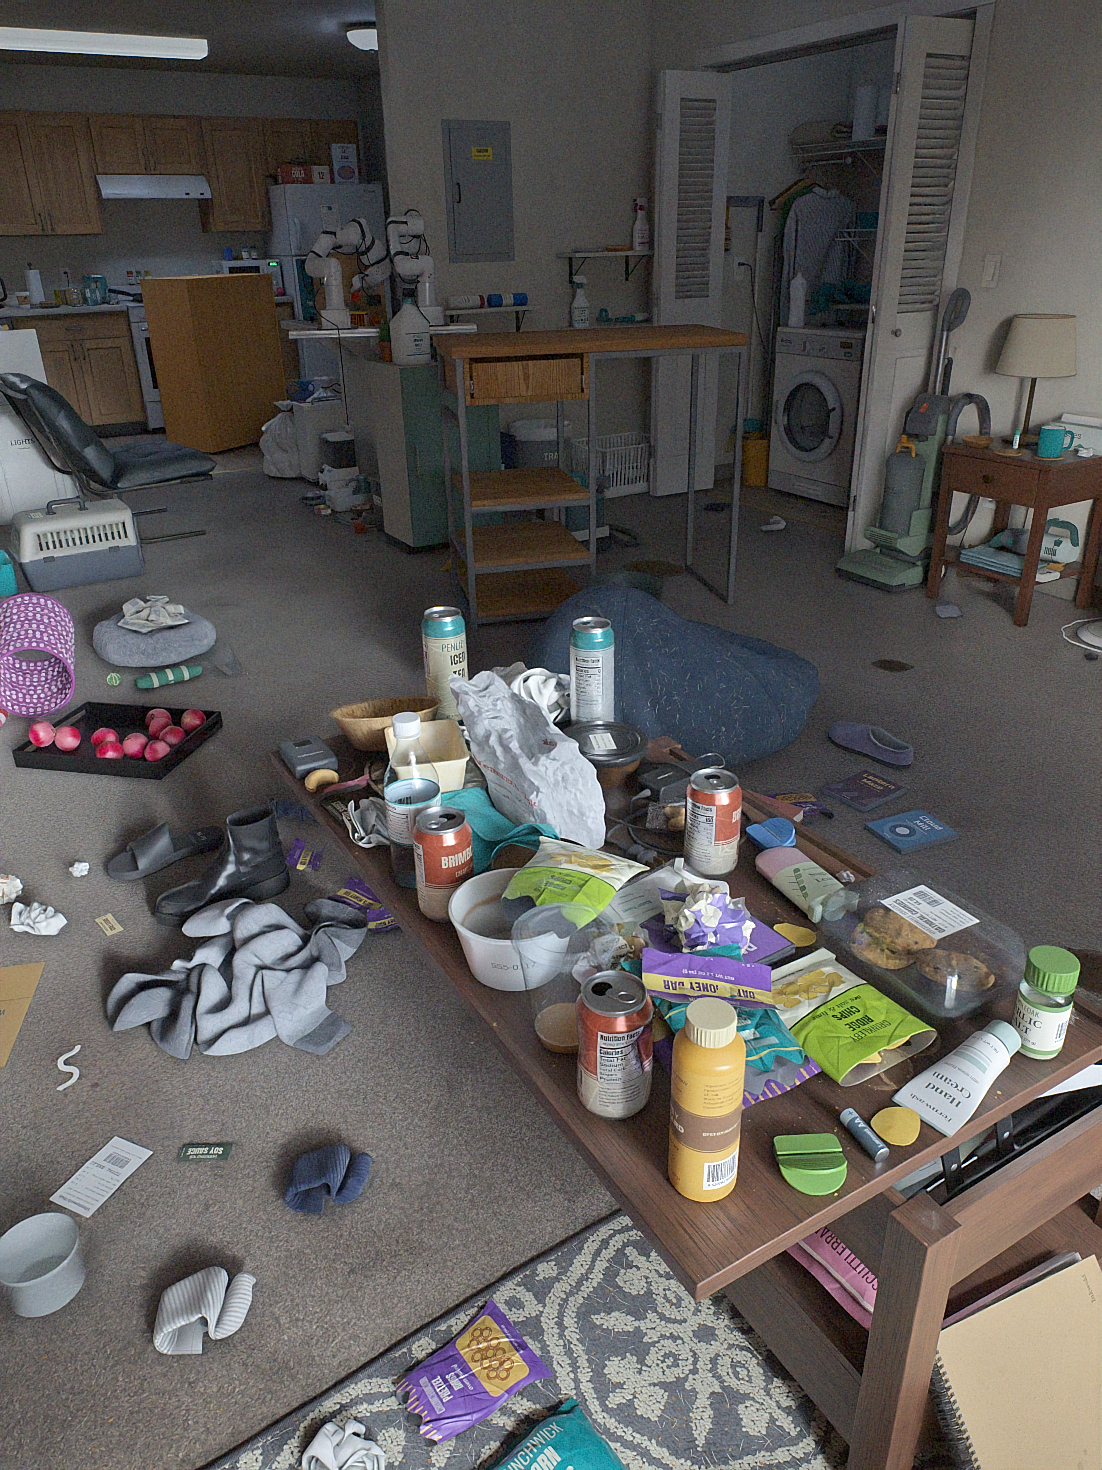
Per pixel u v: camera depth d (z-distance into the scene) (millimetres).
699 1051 783
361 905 2296
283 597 4279
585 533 4681
